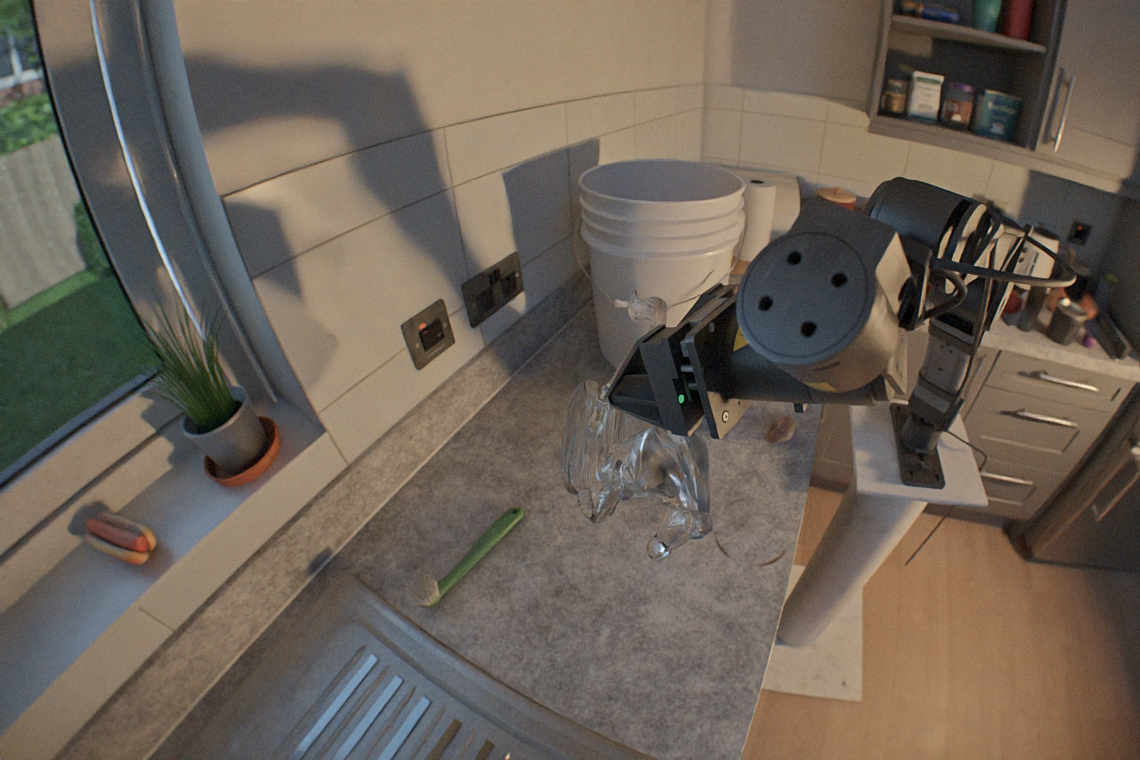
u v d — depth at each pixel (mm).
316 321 431
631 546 541
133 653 188
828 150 1517
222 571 310
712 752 319
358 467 502
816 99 1445
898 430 691
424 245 577
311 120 375
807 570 938
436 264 607
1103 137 876
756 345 173
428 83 514
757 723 893
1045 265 1130
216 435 332
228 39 261
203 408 333
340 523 473
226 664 284
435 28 493
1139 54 734
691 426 271
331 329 453
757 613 461
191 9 217
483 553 498
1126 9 699
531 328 865
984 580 1210
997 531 1379
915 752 767
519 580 482
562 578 492
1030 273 1158
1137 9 684
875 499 683
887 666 1005
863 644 1077
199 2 222
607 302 787
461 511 561
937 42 1176
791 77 1445
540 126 762
